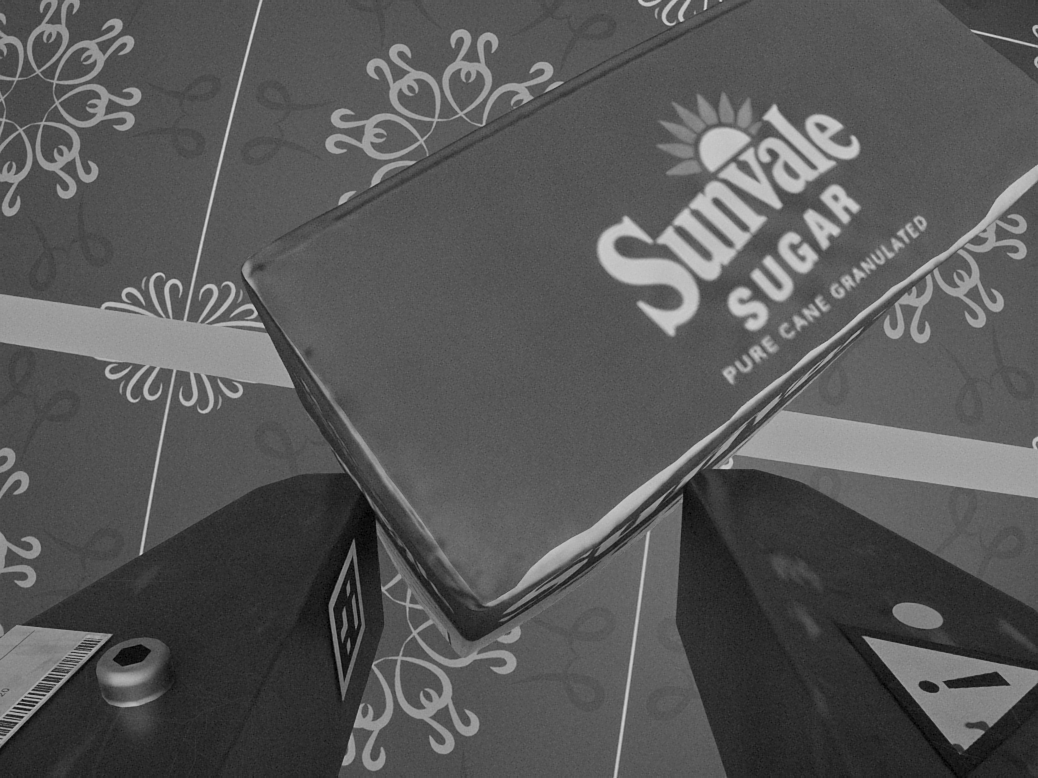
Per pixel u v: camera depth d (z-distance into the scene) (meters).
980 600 0.068
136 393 0.358
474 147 0.071
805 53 0.079
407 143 0.377
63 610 0.069
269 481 0.353
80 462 0.353
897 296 0.070
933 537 0.353
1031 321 0.368
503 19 0.387
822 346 0.066
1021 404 0.362
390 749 0.337
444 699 0.341
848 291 0.068
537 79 0.382
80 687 0.058
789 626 0.065
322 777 0.074
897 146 0.075
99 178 0.373
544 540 0.059
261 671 0.060
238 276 0.367
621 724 0.340
